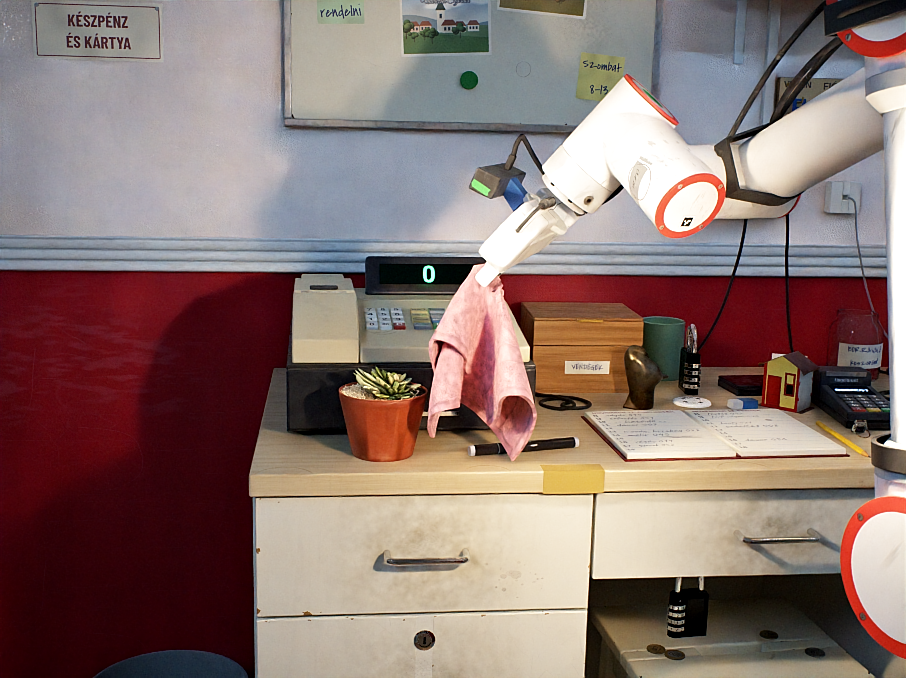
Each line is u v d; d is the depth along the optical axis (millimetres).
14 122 1745
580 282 1897
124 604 1917
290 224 1824
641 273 1895
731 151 1124
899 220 780
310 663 1346
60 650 1920
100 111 1756
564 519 1347
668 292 1918
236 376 1862
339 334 1443
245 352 1856
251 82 1773
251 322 1847
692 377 1713
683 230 1137
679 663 1502
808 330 1960
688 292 1922
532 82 1811
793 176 1094
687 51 1842
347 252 1836
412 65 1785
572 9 1795
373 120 1792
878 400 1572
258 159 1798
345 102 1784
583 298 1903
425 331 1505
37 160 1760
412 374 1431
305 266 1828
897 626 785
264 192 1809
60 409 1840
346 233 1837
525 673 1381
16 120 1745
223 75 1767
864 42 779
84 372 1832
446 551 1338
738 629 1609
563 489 1326
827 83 1864
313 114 1782
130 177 1781
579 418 1565
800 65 1868
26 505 1864
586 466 1341
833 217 1925
